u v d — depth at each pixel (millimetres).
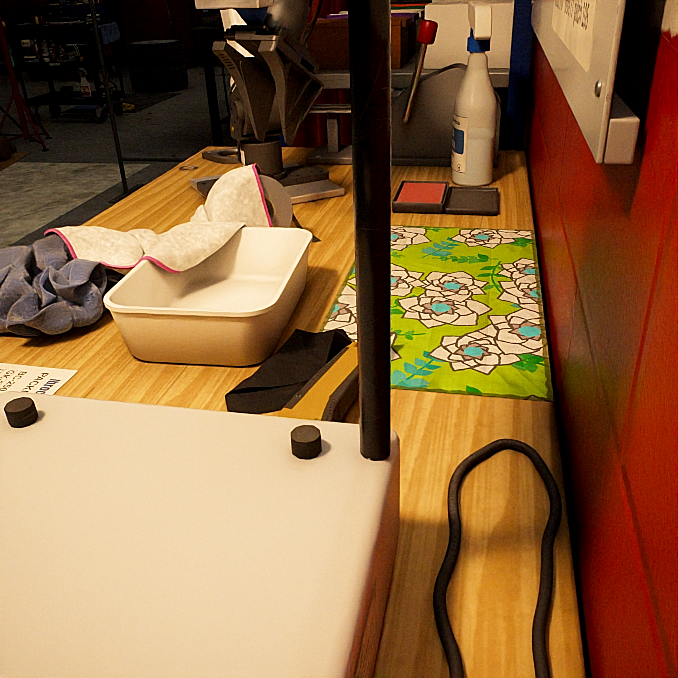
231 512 310
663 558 229
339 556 284
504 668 329
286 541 293
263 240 731
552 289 649
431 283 729
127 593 271
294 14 756
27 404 375
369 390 319
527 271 749
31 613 264
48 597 271
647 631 242
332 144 1214
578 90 387
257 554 287
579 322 461
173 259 682
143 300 646
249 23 747
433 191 981
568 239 552
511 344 607
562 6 513
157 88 7990
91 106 7157
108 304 572
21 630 257
